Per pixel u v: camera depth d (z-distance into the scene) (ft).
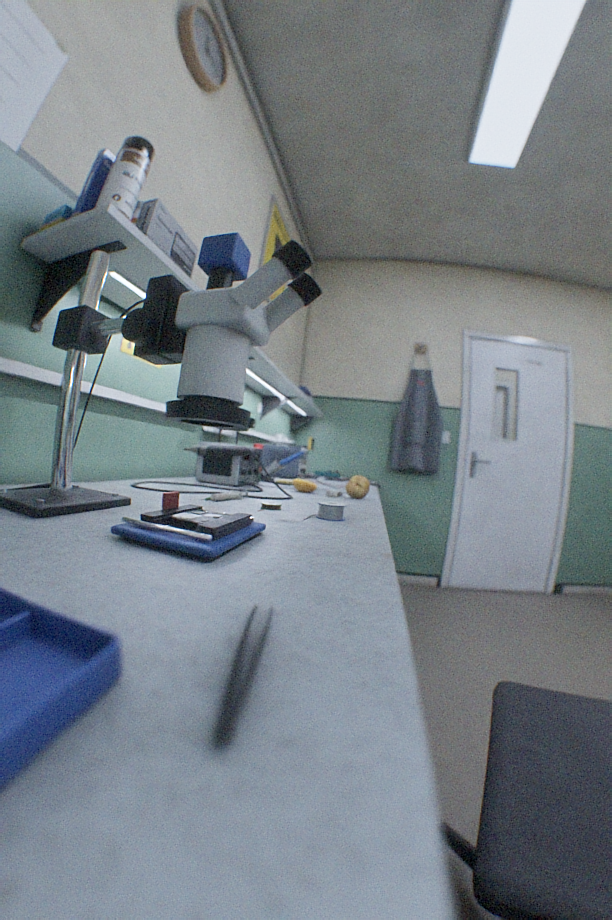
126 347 2.470
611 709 1.199
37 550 0.729
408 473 7.952
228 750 0.274
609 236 4.880
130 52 1.455
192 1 1.732
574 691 3.200
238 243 1.096
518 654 4.355
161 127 2.080
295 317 7.454
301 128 4.158
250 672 0.383
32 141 1.157
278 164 4.714
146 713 0.305
